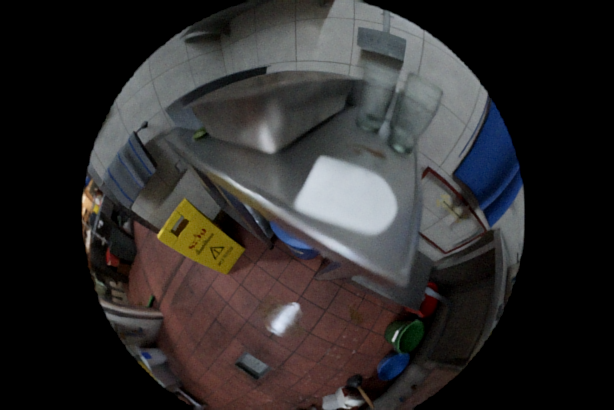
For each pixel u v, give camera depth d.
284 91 0.101
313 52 0.214
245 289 0.831
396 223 0.132
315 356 0.598
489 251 0.158
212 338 0.601
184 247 0.539
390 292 0.522
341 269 0.240
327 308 0.779
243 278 0.868
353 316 0.740
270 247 0.919
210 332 0.626
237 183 0.150
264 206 0.140
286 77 0.271
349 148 0.191
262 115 0.115
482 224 0.205
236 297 0.797
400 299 0.497
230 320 0.706
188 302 0.719
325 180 0.155
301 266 0.920
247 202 0.172
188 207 0.513
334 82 0.153
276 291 0.835
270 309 0.773
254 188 0.145
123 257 0.556
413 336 0.483
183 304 0.699
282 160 0.175
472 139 0.122
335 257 0.138
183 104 0.160
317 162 0.169
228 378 0.400
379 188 0.151
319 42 0.170
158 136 0.301
